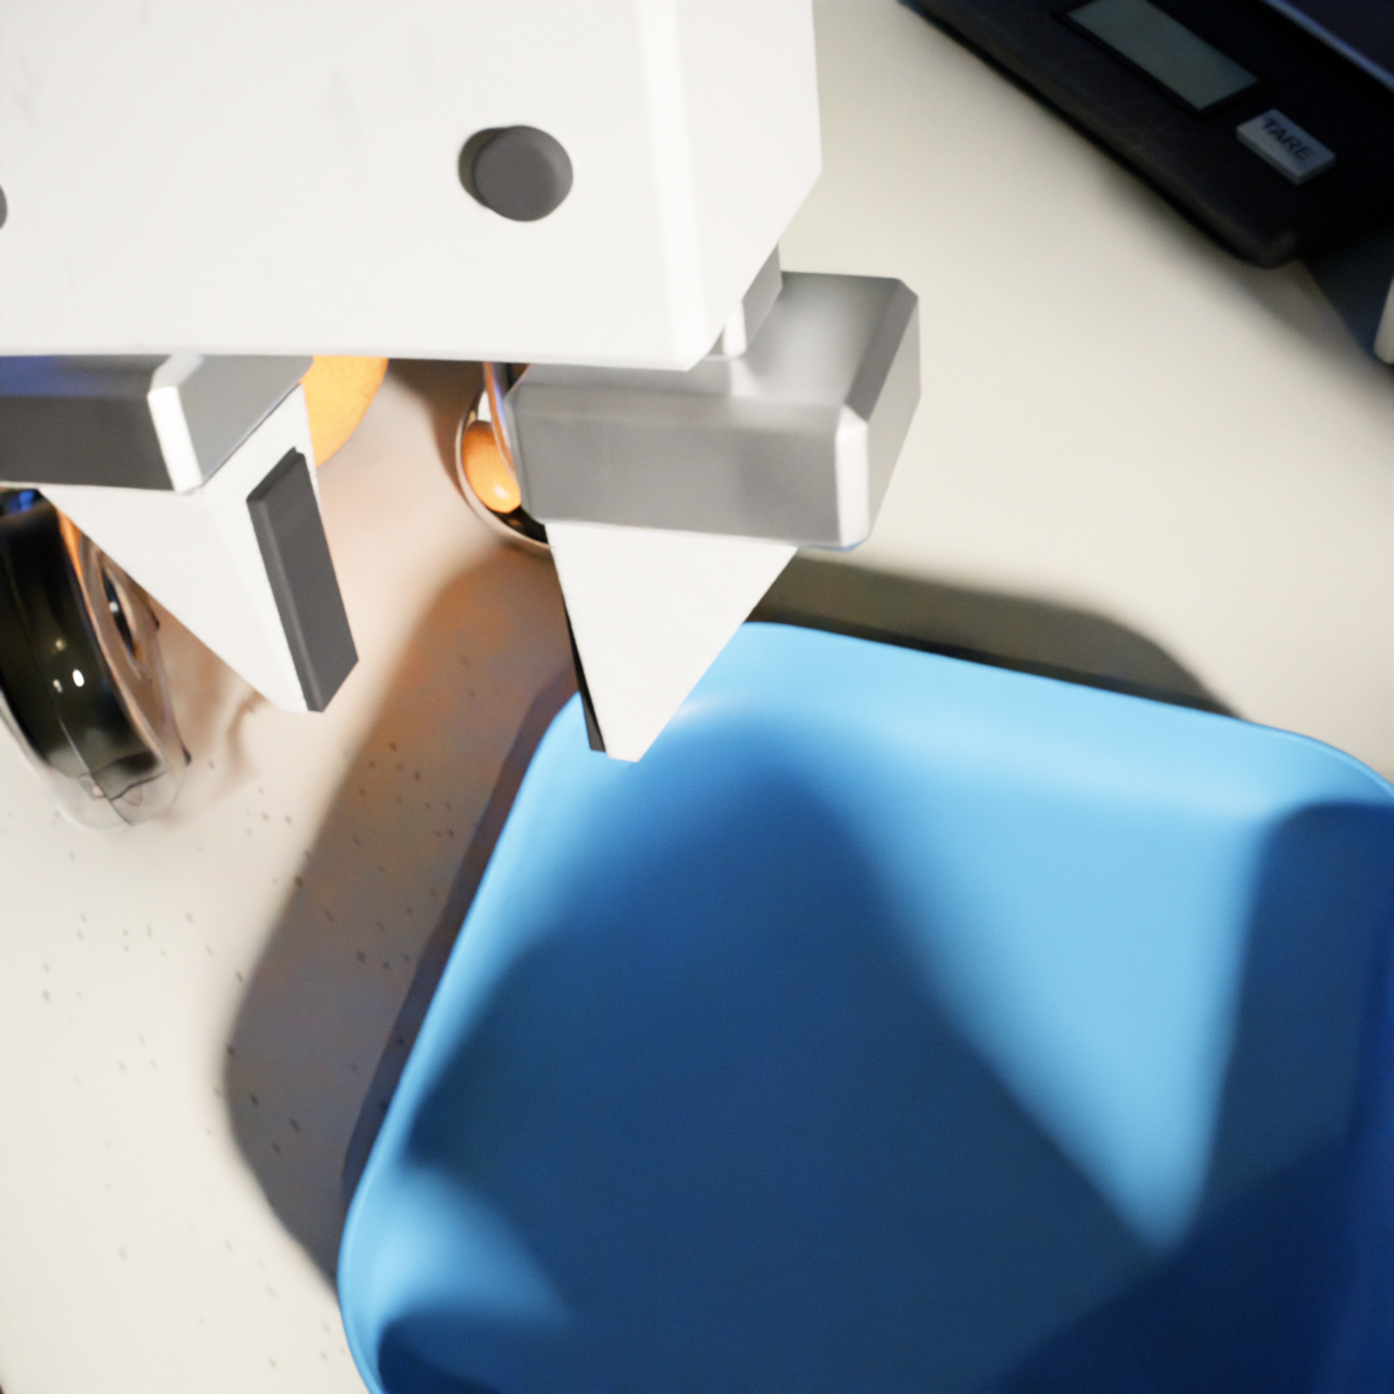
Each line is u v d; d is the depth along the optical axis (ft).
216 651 0.472
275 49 0.290
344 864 1.035
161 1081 0.952
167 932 1.013
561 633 1.129
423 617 1.146
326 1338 0.854
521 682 1.108
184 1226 0.896
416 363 1.299
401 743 1.086
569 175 0.290
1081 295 1.297
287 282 0.328
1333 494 1.159
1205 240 1.334
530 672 1.112
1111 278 1.308
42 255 0.340
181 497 0.419
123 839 1.056
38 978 0.998
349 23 0.282
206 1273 0.879
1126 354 1.254
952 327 1.281
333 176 0.307
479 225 0.306
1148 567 1.129
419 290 0.320
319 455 1.146
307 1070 0.953
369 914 1.013
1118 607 1.110
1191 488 1.169
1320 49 1.377
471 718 1.093
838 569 1.145
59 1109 0.943
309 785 1.071
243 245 0.324
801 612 1.125
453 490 1.214
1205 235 1.338
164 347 0.350
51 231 0.335
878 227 1.360
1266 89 1.348
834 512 0.352
